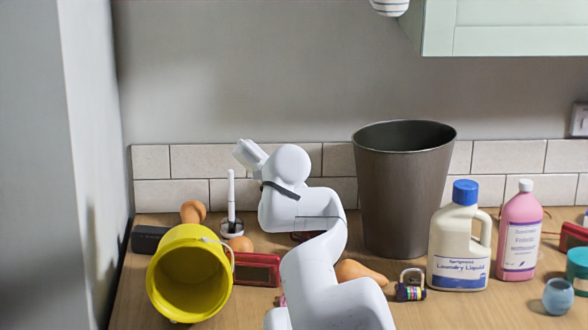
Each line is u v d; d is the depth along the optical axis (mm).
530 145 2319
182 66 2187
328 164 2309
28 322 1743
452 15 1855
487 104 2275
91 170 1787
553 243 2204
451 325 1863
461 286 1976
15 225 1654
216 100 2228
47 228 1661
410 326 1858
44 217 1651
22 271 1695
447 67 2228
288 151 1494
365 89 2239
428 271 1992
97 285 1839
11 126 1574
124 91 2205
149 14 2129
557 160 2342
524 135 2317
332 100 2246
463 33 1873
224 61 2188
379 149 2176
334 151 2294
